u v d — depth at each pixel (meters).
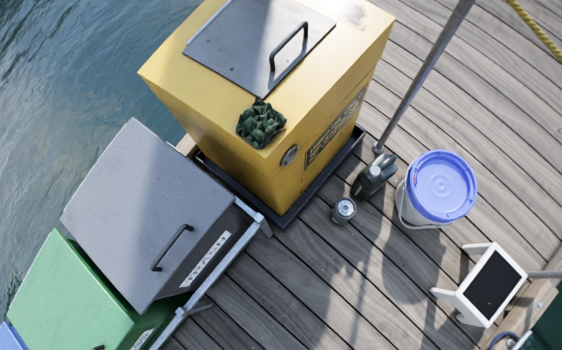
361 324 1.289
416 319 1.234
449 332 1.198
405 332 1.245
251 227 1.032
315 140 0.846
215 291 1.430
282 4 0.626
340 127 0.965
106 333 0.790
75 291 0.815
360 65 0.647
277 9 0.628
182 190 0.744
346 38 0.601
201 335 1.444
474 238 1.175
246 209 1.036
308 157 0.924
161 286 0.754
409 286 1.243
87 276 0.805
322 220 1.330
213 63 0.662
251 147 0.648
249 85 0.642
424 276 1.228
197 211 0.735
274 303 1.373
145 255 0.764
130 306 0.857
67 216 0.825
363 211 1.290
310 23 0.611
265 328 1.380
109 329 0.788
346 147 1.293
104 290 0.794
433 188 1.007
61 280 0.828
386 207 1.267
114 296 0.827
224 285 1.421
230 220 0.868
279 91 0.635
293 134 0.662
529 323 1.003
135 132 0.779
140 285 0.767
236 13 0.651
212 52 0.663
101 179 0.800
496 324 1.148
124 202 0.781
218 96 0.666
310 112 0.636
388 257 1.270
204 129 0.820
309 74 0.620
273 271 1.374
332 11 0.607
